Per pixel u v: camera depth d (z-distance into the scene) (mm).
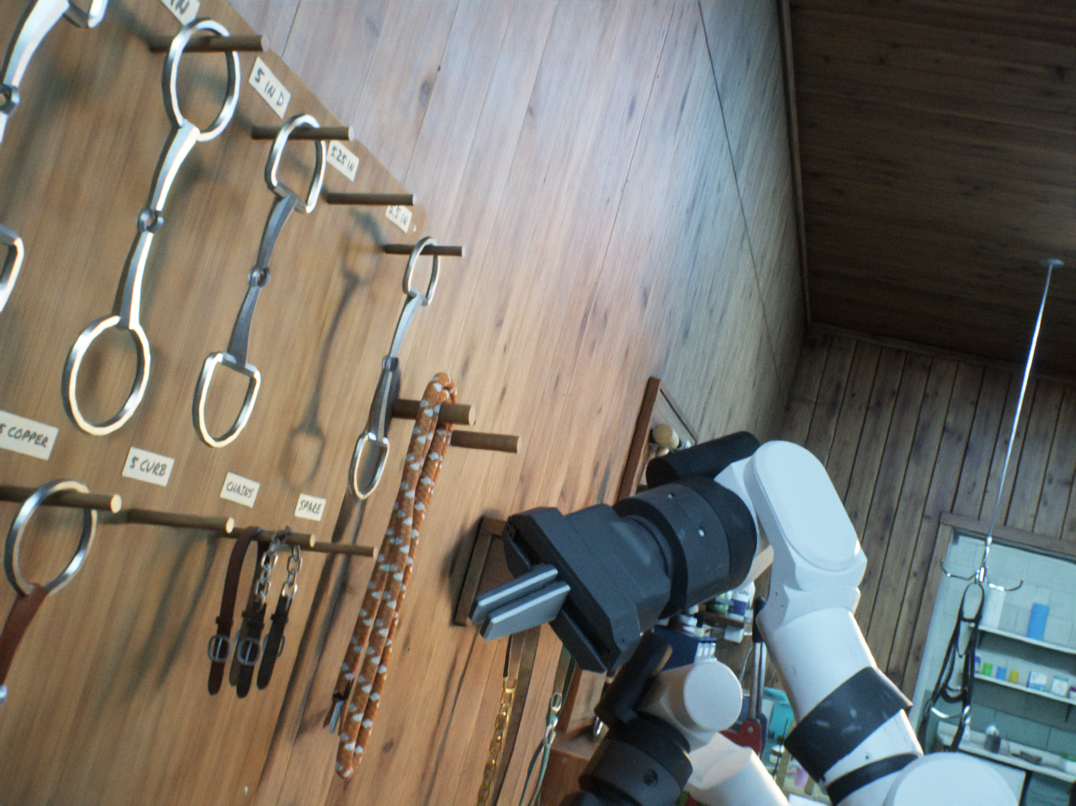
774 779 3817
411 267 1079
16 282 672
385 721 1477
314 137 851
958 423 5933
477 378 1510
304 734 1248
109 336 761
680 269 2612
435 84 1187
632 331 2303
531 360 1712
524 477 1816
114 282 753
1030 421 5856
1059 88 3151
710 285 3040
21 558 729
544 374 1791
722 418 3866
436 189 1249
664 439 2580
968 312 5308
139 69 729
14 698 754
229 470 941
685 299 2753
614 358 2207
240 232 878
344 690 1205
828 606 818
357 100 1042
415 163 1185
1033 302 4934
